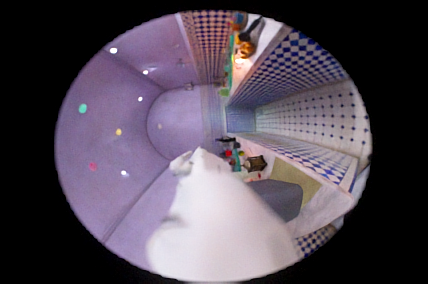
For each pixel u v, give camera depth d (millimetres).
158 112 1834
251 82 592
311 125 491
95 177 343
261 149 517
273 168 378
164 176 1441
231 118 1898
